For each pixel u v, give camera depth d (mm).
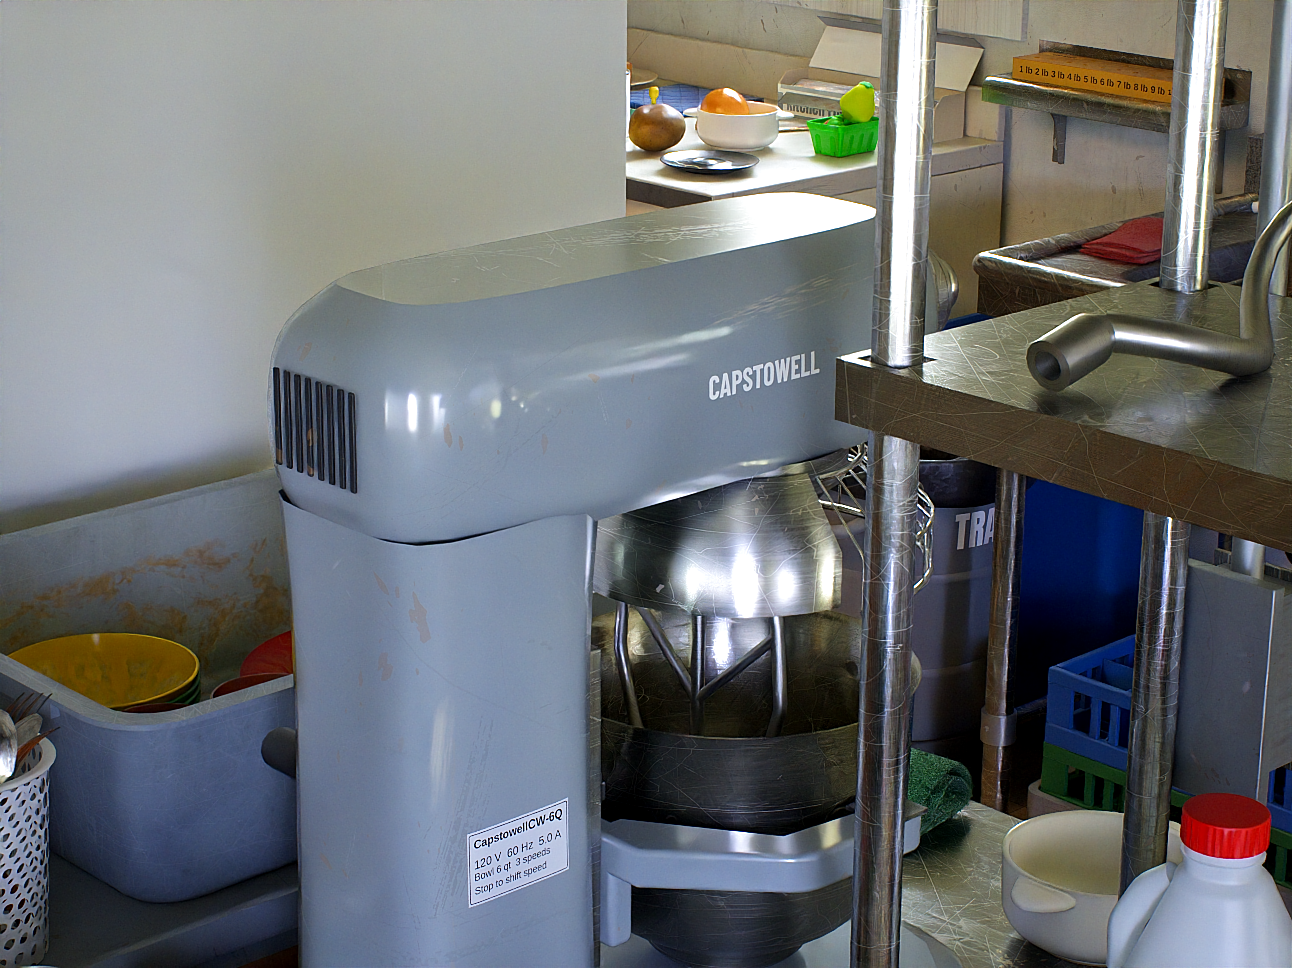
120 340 2239
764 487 1530
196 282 2278
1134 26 4170
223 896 1828
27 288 2167
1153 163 4196
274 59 2281
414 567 1371
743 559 1512
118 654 2061
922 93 1225
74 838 1847
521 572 1409
